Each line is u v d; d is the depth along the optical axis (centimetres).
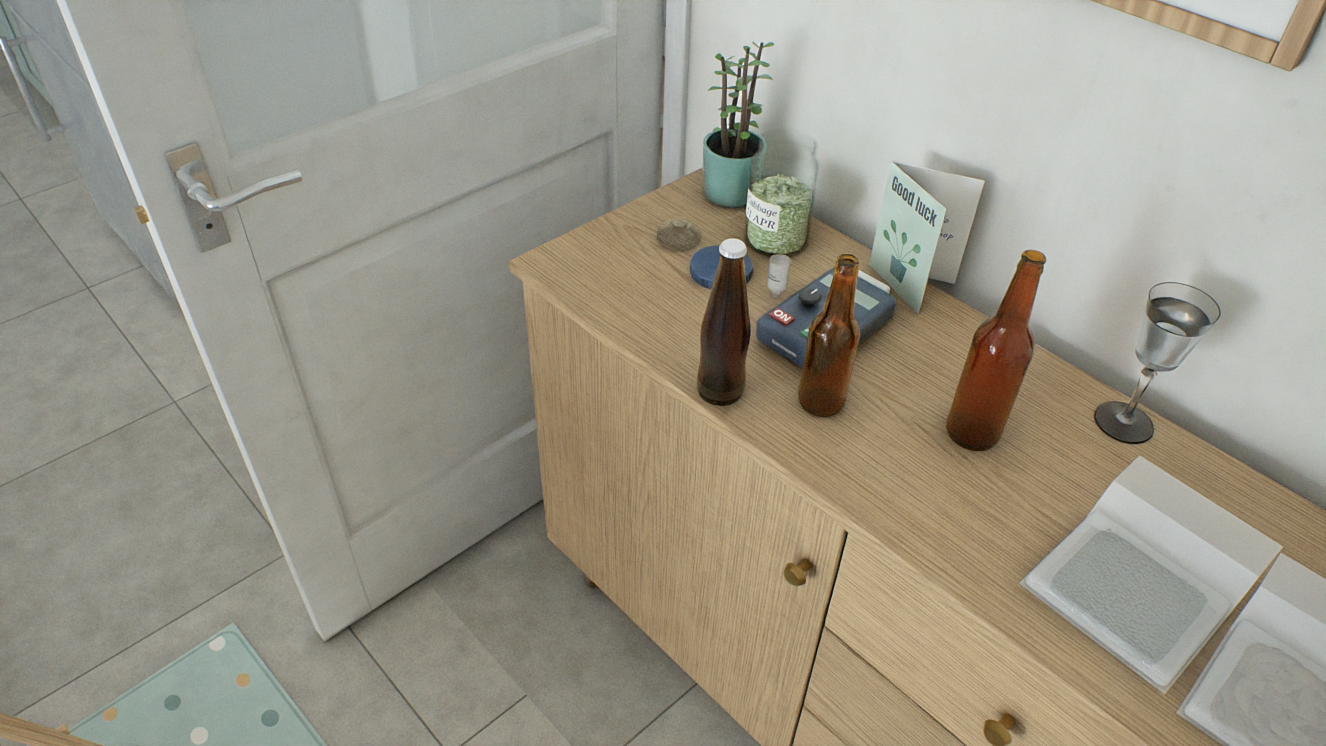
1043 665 94.7
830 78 141.6
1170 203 112.1
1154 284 118.4
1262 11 94.4
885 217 135.2
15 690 177.7
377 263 147.4
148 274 269.9
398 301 154.4
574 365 143.0
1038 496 110.6
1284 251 104.9
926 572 102.5
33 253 275.7
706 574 142.6
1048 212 124.9
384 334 156.0
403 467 176.4
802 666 133.8
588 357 138.5
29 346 246.8
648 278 138.4
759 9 145.6
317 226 135.9
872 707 124.8
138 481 215.3
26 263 272.2
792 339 123.6
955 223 133.0
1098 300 125.4
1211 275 112.4
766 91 152.5
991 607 99.5
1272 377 112.5
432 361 167.1
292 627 189.5
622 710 178.9
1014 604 99.8
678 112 168.7
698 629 153.9
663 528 146.2
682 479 134.5
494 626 191.1
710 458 126.1
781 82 149.2
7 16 298.6
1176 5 100.1
